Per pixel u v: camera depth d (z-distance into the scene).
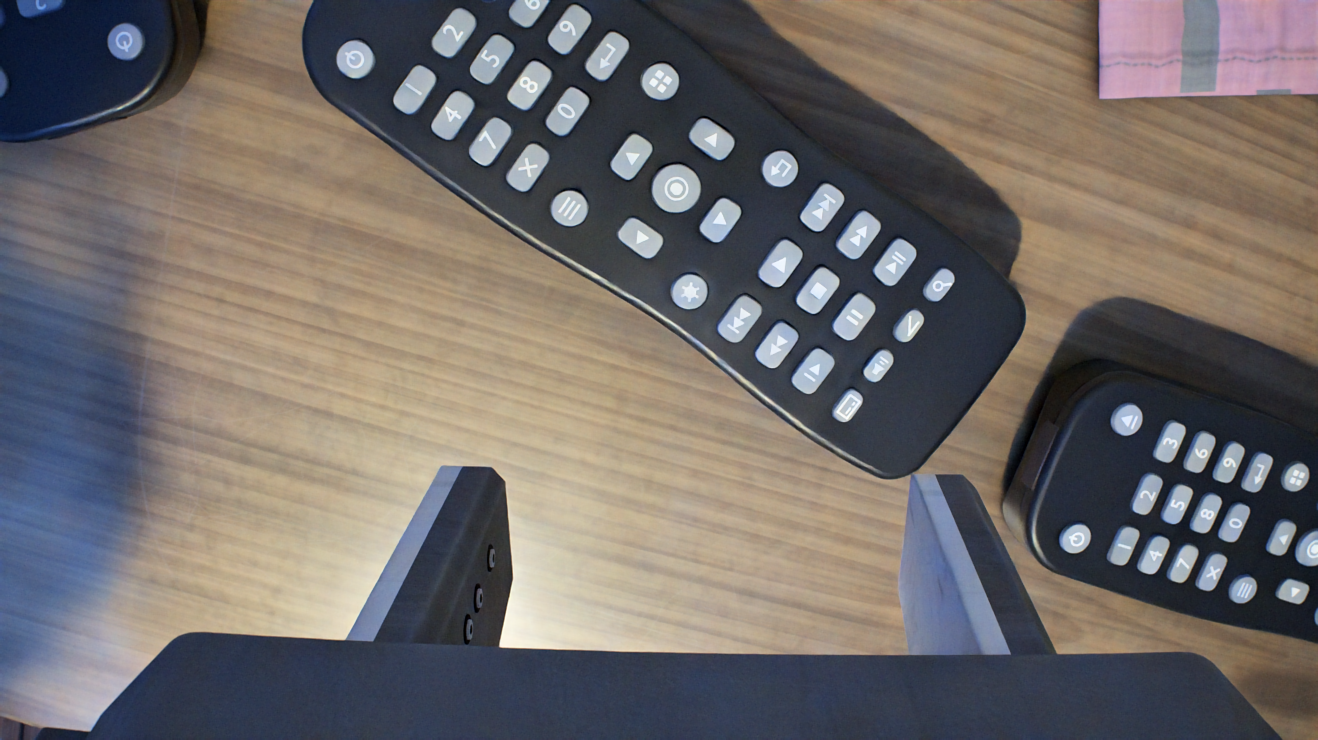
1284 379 0.347
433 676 0.094
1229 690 0.094
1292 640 0.374
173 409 0.314
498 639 0.155
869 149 0.315
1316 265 0.338
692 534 0.339
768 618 0.349
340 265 0.308
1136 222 0.328
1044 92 0.316
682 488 0.335
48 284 0.301
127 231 0.300
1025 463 0.328
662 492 0.335
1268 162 0.328
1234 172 0.327
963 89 0.313
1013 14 0.309
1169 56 0.311
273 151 0.299
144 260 0.302
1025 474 0.326
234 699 0.090
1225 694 0.092
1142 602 0.362
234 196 0.300
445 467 0.159
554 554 0.336
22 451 0.312
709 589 0.344
